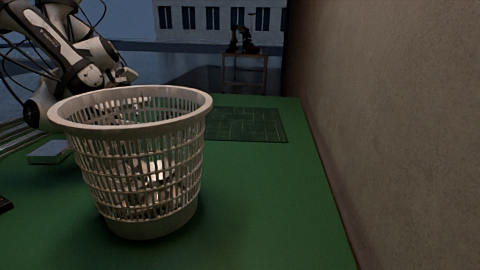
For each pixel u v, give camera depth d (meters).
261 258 0.483
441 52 0.336
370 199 0.525
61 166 0.777
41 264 0.461
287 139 0.992
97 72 0.645
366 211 0.541
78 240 0.514
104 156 0.405
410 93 0.403
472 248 0.265
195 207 0.592
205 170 0.772
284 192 0.678
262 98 1.565
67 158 0.823
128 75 0.934
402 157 0.414
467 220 0.274
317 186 0.707
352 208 0.626
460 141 0.292
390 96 0.470
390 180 0.448
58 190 0.665
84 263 0.465
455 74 0.307
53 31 0.585
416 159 0.375
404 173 0.404
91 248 0.496
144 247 0.501
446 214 0.306
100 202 0.475
